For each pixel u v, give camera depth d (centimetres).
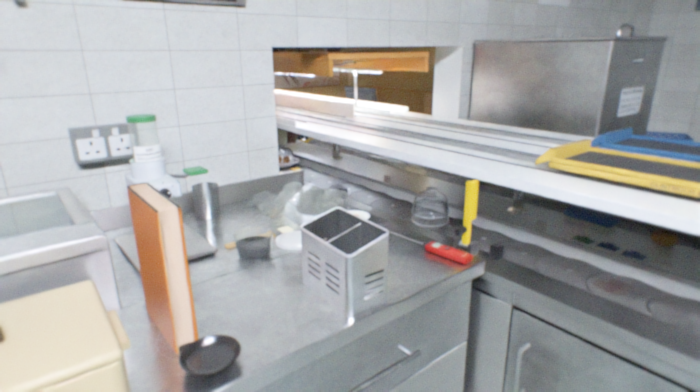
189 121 126.5
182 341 71.6
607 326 84.1
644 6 297.9
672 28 301.5
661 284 100.2
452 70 199.6
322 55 153.4
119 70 112.7
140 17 112.9
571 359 91.8
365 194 162.2
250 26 131.3
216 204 125.7
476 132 153.1
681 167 95.0
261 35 134.1
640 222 133.8
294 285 90.4
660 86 312.7
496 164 111.3
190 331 71.9
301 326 77.1
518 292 97.7
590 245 112.3
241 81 133.4
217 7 124.2
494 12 201.2
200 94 126.7
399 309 85.0
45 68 103.3
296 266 98.3
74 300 66.9
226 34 127.4
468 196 107.8
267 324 77.8
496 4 200.8
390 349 91.0
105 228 117.8
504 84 186.3
